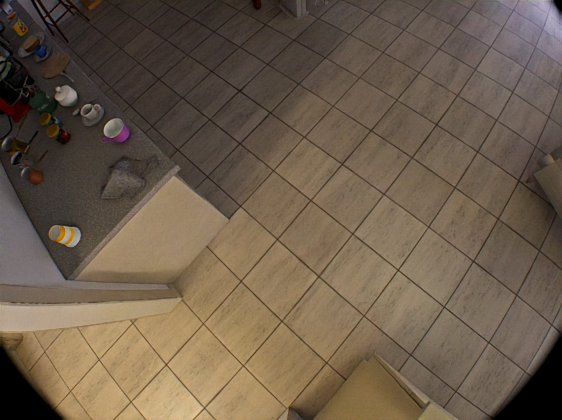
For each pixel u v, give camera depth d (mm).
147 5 2863
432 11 2419
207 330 1668
